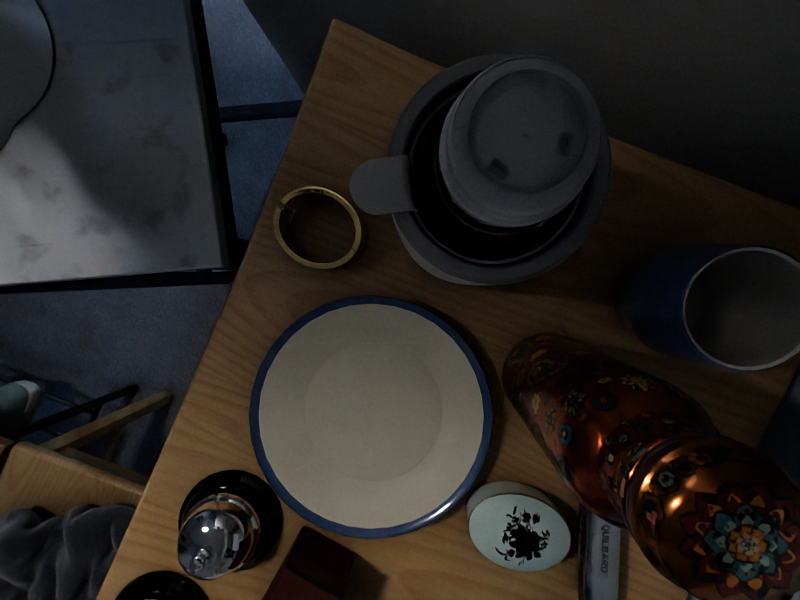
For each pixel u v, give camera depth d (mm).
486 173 160
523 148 158
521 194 155
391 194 206
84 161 417
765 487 147
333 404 366
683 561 150
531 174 158
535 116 157
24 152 419
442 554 376
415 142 216
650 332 300
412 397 364
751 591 149
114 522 822
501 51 385
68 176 419
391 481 367
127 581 386
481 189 158
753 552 146
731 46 285
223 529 338
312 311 348
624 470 176
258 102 1269
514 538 338
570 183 156
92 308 1317
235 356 373
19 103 406
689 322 353
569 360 264
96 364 1326
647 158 353
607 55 336
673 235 356
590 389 214
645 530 158
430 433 365
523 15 331
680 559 150
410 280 364
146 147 415
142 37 409
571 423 210
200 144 413
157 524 382
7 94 396
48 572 805
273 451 360
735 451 155
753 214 353
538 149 158
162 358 1320
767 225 353
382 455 367
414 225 210
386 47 355
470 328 365
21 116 415
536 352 311
